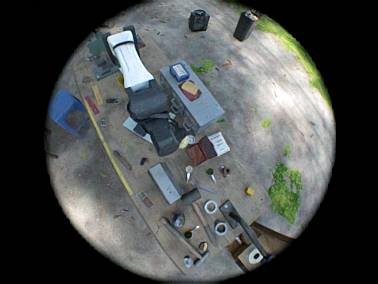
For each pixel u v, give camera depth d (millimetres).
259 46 2317
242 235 1242
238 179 688
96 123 659
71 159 1304
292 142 1790
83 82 713
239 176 693
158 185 535
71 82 1552
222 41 2174
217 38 2180
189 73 629
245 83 1955
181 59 1904
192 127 681
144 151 658
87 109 671
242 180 689
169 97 747
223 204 631
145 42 865
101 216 1202
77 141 1368
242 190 674
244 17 1825
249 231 506
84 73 730
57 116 978
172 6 2336
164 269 1140
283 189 1569
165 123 293
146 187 612
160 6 2301
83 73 730
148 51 843
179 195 536
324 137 1947
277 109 1914
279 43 2512
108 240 1144
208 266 1205
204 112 614
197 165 647
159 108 268
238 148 1633
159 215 586
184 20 2218
